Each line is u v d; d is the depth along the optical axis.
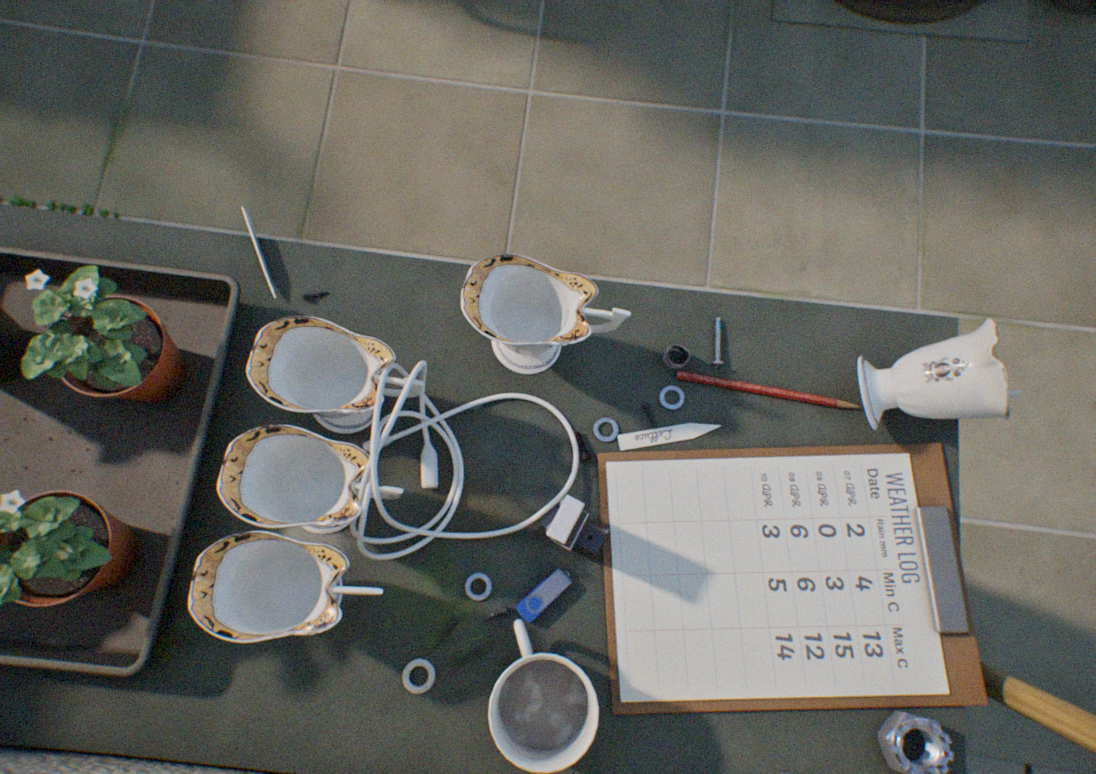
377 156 1.860
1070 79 1.928
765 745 0.688
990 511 1.665
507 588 0.718
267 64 1.917
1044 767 1.543
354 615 0.711
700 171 1.860
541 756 0.649
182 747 0.683
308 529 0.727
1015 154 1.877
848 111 1.904
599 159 1.866
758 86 1.919
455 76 1.917
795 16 1.961
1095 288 1.794
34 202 1.816
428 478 0.729
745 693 0.693
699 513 0.732
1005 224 1.832
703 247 1.811
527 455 0.750
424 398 0.738
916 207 1.841
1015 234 1.826
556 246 1.808
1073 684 1.582
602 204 1.836
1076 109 1.908
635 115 1.896
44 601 0.639
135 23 1.939
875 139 1.885
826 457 0.747
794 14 1.963
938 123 1.897
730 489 0.738
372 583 0.718
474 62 1.927
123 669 0.660
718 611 0.710
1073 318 1.775
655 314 0.788
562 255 1.803
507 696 0.692
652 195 1.843
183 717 0.689
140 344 0.696
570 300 0.693
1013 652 1.595
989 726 1.560
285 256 0.799
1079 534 1.658
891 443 0.757
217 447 0.748
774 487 0.739
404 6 1.964
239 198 1.827
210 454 0.747
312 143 1.866
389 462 0.746
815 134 1.887
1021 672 1.585
